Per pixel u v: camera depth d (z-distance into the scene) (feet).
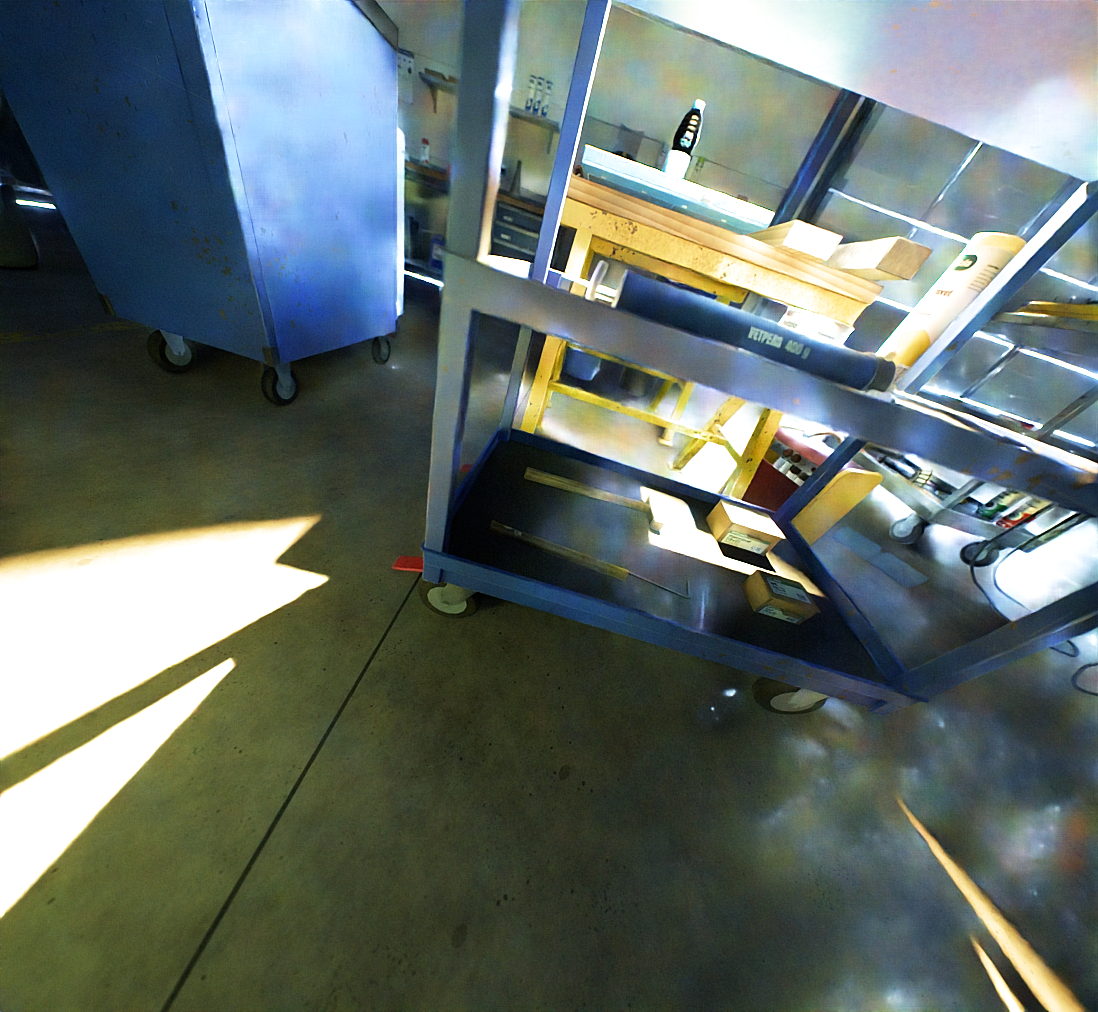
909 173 9.410
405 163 9.298
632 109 9.593
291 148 2.563
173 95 2.025
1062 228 1.611
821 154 9.567
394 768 1.475
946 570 4.750
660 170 9.802
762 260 2.670
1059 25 1.006
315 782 1.375
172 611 1.719
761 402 0.938
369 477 2.951
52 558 1.761
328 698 1.610
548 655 2.091
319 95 2.653
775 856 1.600
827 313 2.824
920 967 1.433
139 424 2.696
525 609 2.312
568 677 2.015
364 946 1.106
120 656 1.521
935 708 2.626
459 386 1.045
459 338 0.960
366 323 4.102
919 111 1.500
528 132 10.169
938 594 4.121
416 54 9.581
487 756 1.601
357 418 3.663
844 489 3.207
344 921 1.133
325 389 3.976
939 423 0.891
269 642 1.728
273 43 2.235
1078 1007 1.470
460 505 1.969
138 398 2.940
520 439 2.804
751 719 2.125
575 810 1.531
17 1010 0.889
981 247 1.550
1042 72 1.156
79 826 1.138
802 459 3.499
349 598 2.031
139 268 2.664
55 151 2.287
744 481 3.265
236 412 3.163
